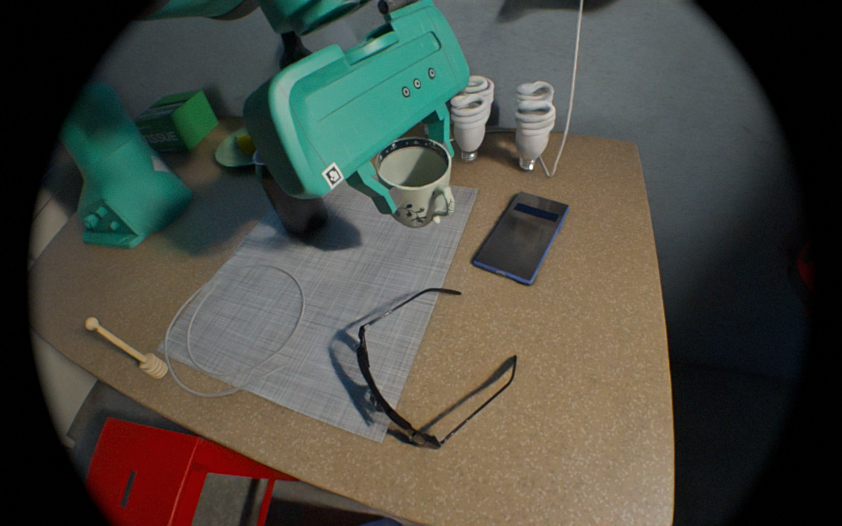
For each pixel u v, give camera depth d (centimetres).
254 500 91.5
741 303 76.8
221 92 75.1
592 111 55.9
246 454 30.3
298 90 18.7
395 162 31.0
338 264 43.6
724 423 90.6
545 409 30.4
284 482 94.2
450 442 29.5
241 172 60.6
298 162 19.6
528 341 34.7
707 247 68.6
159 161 51.4
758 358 89.8
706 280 75.4
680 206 63.8
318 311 39.3
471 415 28.2
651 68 47.4
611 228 43.3
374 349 35.6
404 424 27.0
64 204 90.5
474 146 51.1
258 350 36.8
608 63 49.2
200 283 44.2
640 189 47.6
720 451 86.1
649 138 56.0
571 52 49.8
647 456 26.8
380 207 27.2
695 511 77.8
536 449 28.4
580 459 27.5
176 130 65.0
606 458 27.2
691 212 63.9
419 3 26.0
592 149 54.7
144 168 47.9
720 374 99.9
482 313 37.3
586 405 30.2
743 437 86.9
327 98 20.7
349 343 36.3
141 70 74.9
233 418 32.4
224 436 31.3
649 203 65.8
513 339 35.0
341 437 30.6
